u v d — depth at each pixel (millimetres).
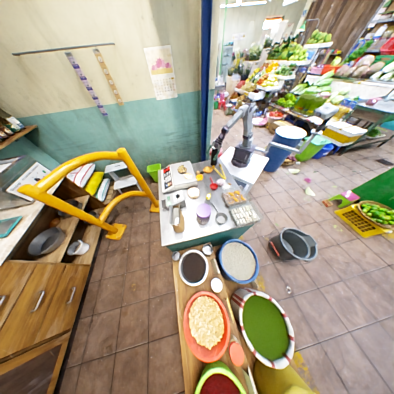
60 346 891
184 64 1199
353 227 1423
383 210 1262
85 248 1372
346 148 2158
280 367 532
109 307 1141
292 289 1121
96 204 1704
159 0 898
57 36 922
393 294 1048
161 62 1150
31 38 905
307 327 967
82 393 855
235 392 469
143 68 1158
